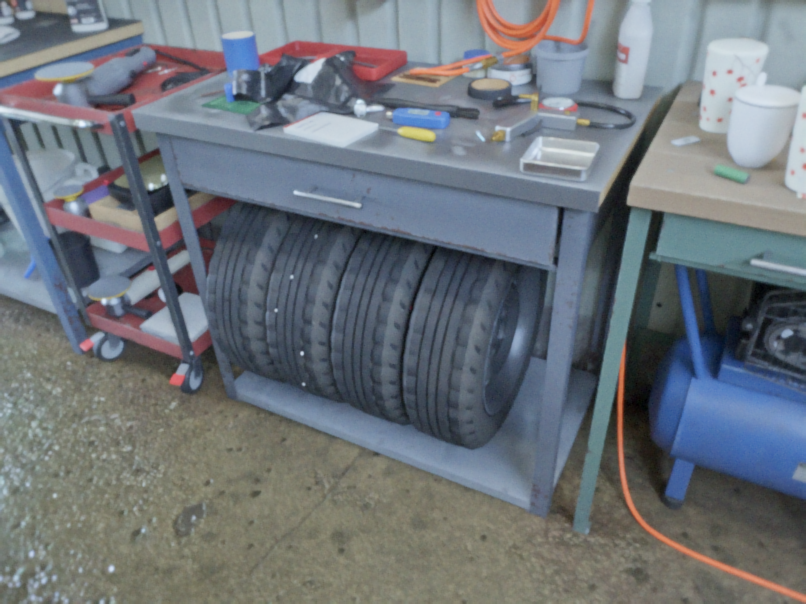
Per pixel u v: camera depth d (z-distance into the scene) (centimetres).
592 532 147.4
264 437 175.3
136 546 149.0
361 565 142.9
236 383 188.1
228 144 129.3
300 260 146.4
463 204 113.3
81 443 176.0
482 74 145.6
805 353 116.4
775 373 125.8
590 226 108.5
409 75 148.7
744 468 132.9
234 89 133.9
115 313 197.5
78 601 138.5
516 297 157.6
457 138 117.4
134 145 227.8
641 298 162.8
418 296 135.2
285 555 145.6
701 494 154.8
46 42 174.9
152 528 152.8
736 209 90.1
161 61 192.3
